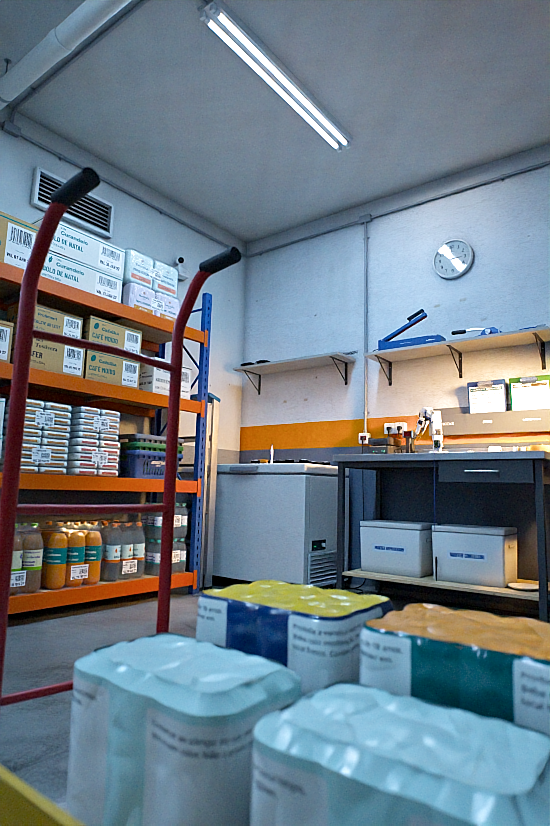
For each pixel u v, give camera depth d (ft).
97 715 2.006
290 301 14.625
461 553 9.578
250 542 11.750
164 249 13.317
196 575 11.221
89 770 1.993
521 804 1.189
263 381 14.849
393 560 10.353
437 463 9.633
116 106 10.257
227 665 2.073
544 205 10.852
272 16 8.184
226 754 1.699
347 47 8.731
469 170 11.940
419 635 2.027
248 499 11.940
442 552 9.790
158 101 10.099
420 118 10.363
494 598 10.488
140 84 9.672
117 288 10.361
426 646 1.977
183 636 2.474
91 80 9.595
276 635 2.396
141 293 10.924
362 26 8.316
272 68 8.970
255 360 15.129
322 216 14.236
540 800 1.212
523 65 8.965
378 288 12.992
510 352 10.905
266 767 1.509
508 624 2.228
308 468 11.204
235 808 1.702
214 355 14.505
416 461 9.880
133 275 10.962
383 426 12.442
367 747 1.436
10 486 2.718
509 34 8.358
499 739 1.487
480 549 9.387
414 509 11.728
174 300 11.624
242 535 11.913
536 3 7.794
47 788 3.854
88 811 1.970
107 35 8.605
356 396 12.984
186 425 13.529
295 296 14.540
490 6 7.879
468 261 11.574
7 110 10.300
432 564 10.471
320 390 13.648
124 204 12.419
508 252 11.183
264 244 15.491
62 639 7.639
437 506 11.424
